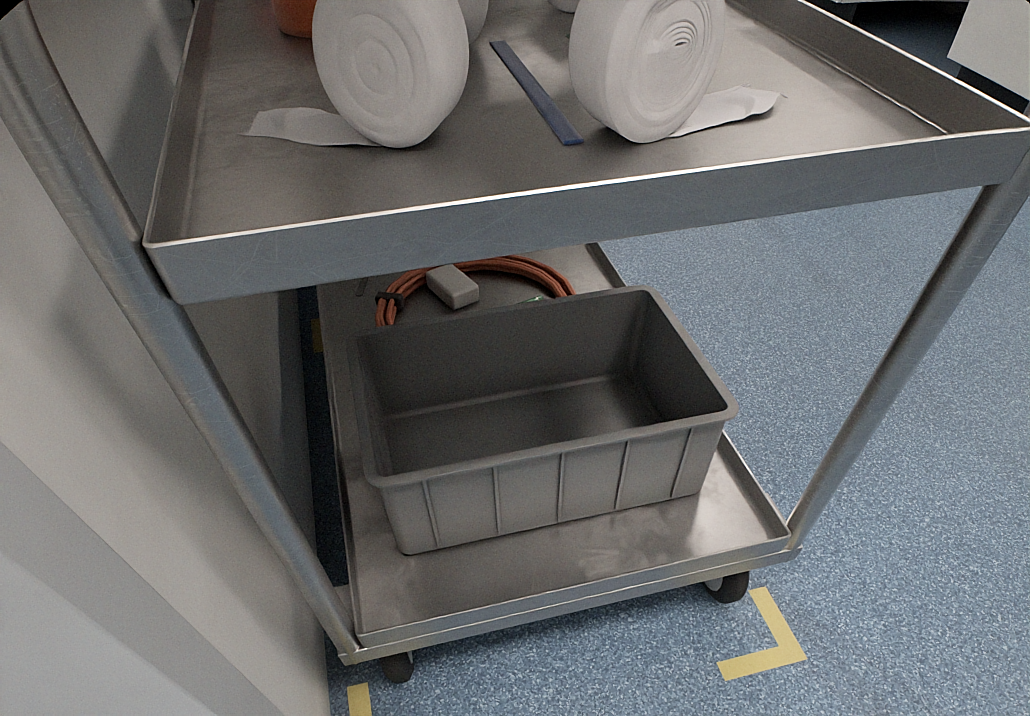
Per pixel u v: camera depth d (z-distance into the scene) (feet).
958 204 4.323
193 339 0.915
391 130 1.061
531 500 1.898
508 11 1.600
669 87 1.023
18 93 0.619
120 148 1.397
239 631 1.470
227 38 1.513
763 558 1.998
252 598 1.623
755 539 2.004
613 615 2.416
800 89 1.243
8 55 0.590
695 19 0.956
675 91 1.035
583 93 1.057
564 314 2.172
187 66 1.209
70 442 0.927
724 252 3.986
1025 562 2.530
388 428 2.319
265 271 0.838
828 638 2.341
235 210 0.977
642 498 2.044
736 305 3.633
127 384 1.165
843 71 1.301
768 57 1.360
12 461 0.775
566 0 1.557
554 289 2.786
